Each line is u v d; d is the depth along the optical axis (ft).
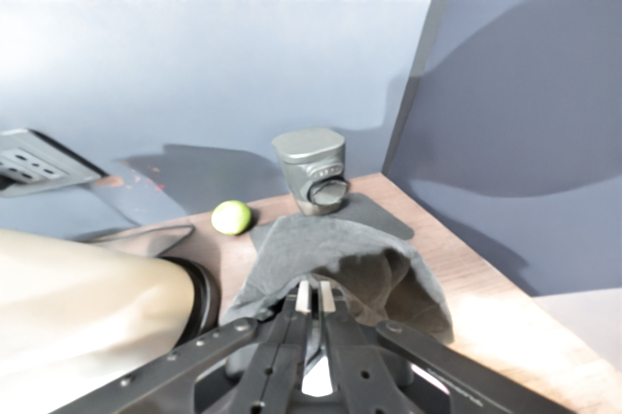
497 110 0.576
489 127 0.613
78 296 0.377
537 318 0.563
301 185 0.703
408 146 0.997
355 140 0.913
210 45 0.513
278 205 1.076
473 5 0.533
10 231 0.380
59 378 0.347
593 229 0.485
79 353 0.365
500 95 0.555
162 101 0.596
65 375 0.353
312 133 0.678
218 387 0.205
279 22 0.507
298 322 0.241
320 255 0.636
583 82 0.412
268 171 0.951
